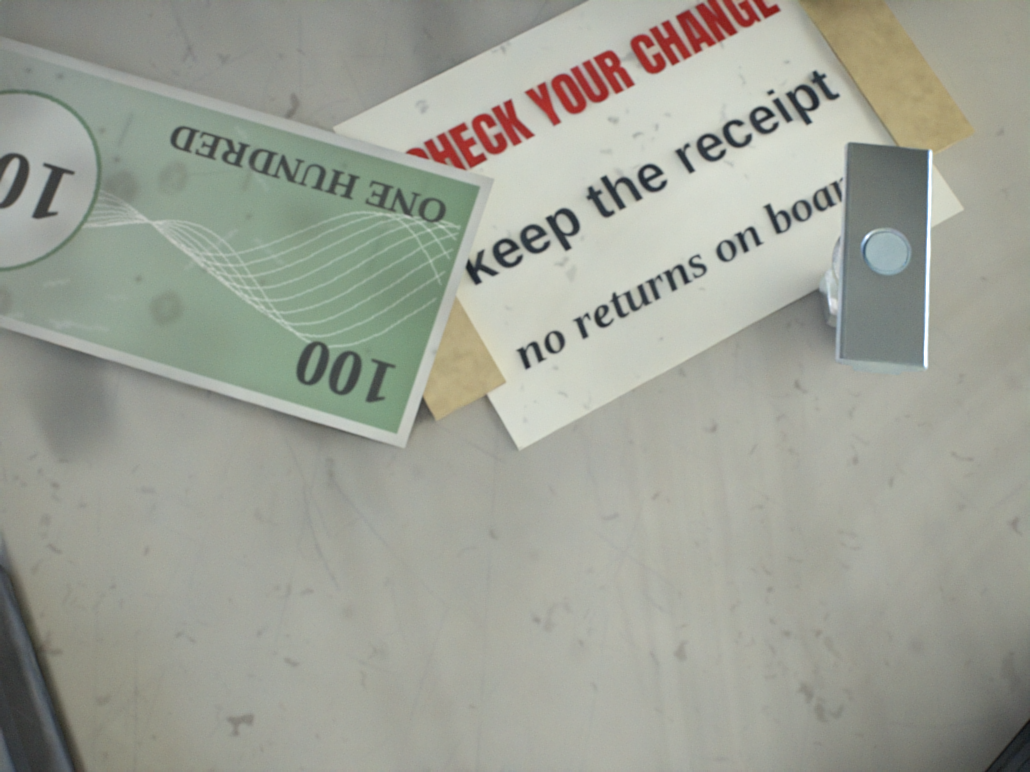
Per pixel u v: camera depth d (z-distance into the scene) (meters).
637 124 0.413
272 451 0.388
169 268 0.398
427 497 0.385
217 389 0.390
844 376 0.396
